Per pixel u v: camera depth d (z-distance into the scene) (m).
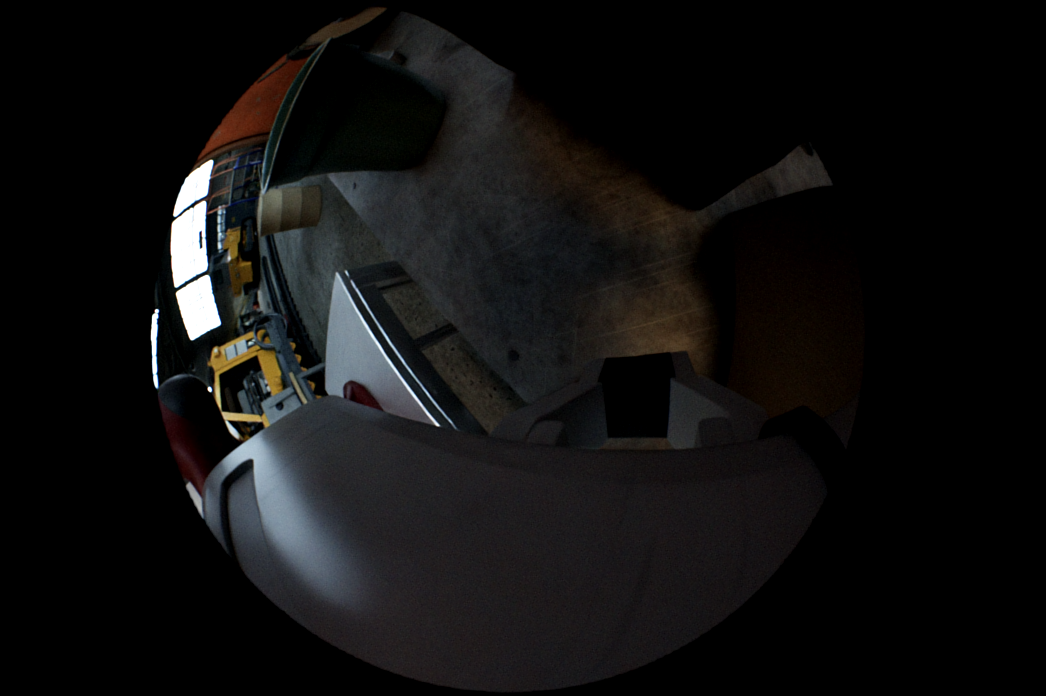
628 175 0.130
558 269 0.180
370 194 0.257
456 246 0.218
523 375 0.229
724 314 0.126
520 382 0.234
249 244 6.304
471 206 0.196
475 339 0.243
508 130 0.155
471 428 0.304
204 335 7.321
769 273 0.064
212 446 0.082
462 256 0.218
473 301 0.229
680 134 0.050
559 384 0.213
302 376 1.485
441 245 0.226
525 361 0.223
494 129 0.159
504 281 0.206
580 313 0.183
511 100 0.142
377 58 0.079
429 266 0.243
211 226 4.556
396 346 0.303
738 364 0.110
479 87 0.146
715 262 0.120
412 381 0.288
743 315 0.102
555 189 0.159
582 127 0.130
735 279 0.108
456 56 0.135
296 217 1.780
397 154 0.176
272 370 3.076
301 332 3.521
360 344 0.313
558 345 0.201
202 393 0.096
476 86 0.146
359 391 0.354
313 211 1.934
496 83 0.138
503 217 0.186
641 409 0.053
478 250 0.208
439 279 0.241
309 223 2.020
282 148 0.073
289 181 0.117
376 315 0.308
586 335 0.186
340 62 0.051
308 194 1.787
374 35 0.134
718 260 0.118
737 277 0.105
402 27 0.118
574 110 0.126
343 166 0.149
